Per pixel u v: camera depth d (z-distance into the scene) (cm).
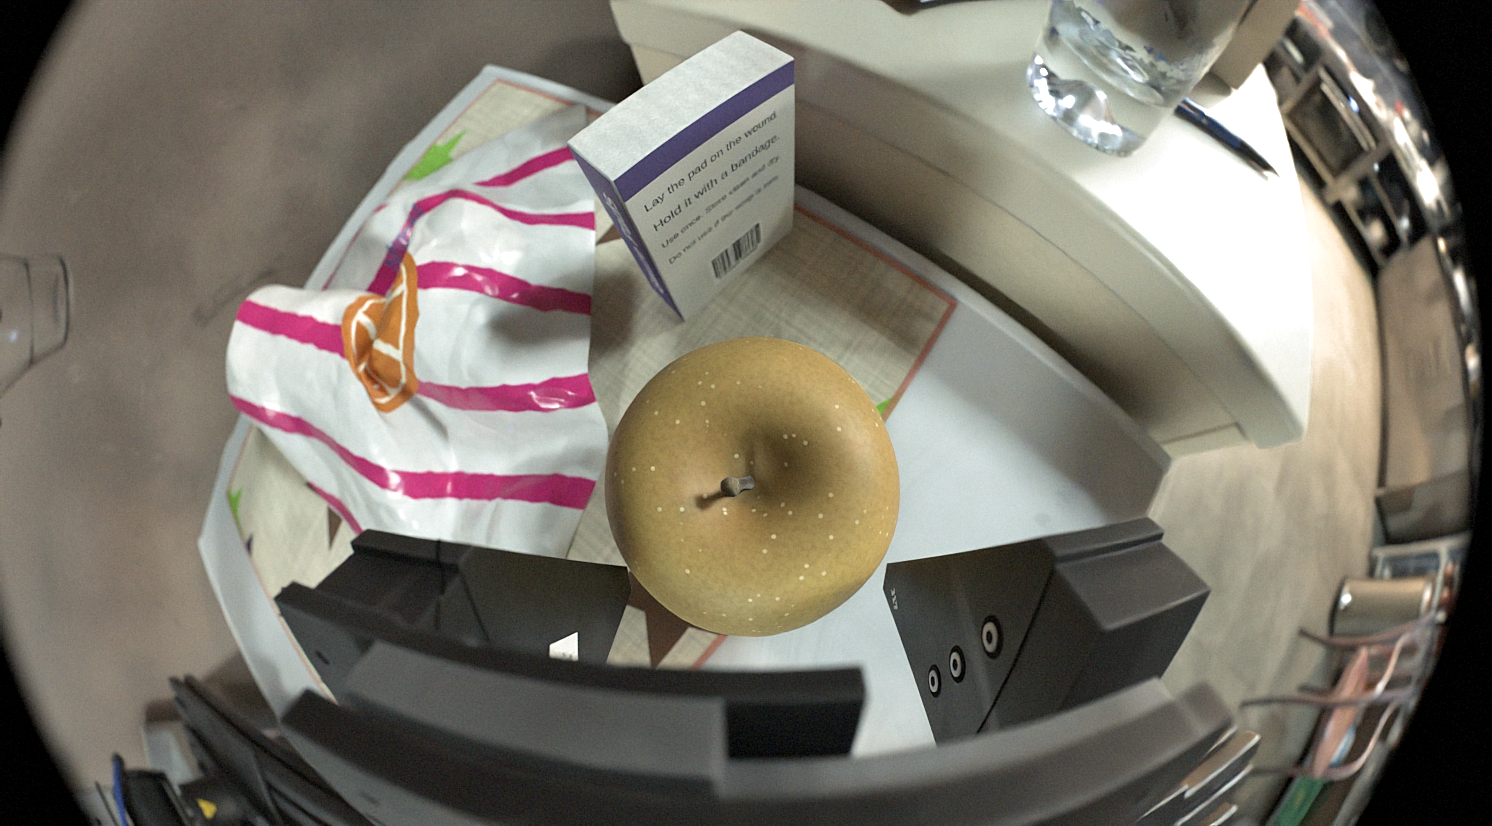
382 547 5.9
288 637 20.9
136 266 14.2
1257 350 10.3
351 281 22.7
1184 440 17.6
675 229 15.4
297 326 17.0
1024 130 13.6
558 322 20.2
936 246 22.4
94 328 11.4
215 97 14.4
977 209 18.0
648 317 22.0
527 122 26.7
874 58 15.1
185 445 24.6
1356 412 67.9
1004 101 14.0
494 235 19.8
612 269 22.9
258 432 24.8
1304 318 9.8
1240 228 11.4
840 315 20.9
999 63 14.5
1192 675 72.1
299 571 21.6
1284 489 76.4
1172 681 73.7
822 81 16.9
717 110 11.9
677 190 13.8
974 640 7.3
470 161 26.1
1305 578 64.8
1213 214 11.7
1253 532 77.3
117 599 15.4
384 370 18.3
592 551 19.8
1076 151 13.1
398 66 27.5
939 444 19.2
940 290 20.5
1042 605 5.3
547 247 21.3
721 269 20.1
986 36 15.0
